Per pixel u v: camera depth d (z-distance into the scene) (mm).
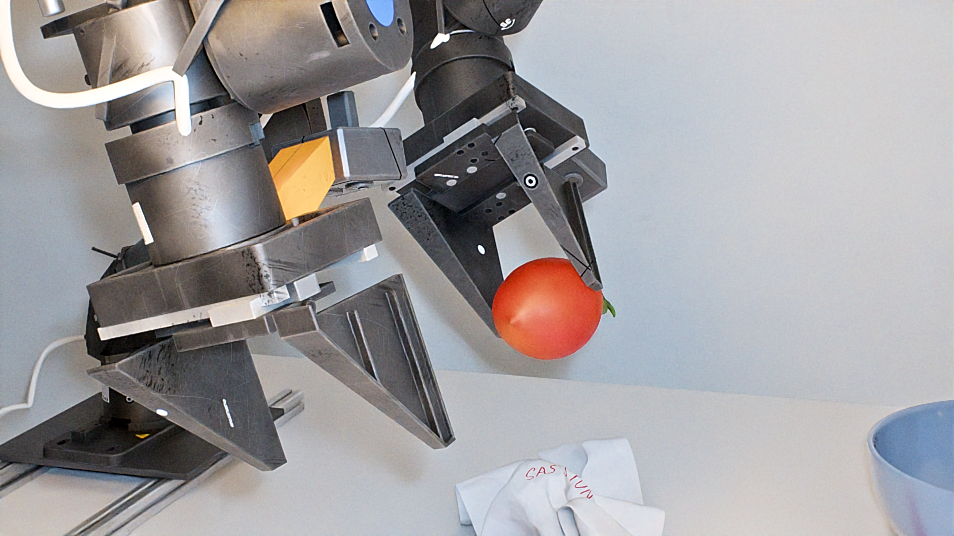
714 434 1537
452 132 939
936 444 1347
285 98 644
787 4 1821
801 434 1536
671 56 1871
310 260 650
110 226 2134
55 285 2177
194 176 652
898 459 1321
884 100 1811
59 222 2156
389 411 673
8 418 2241
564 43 1906
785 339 1897
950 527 1163
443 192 962
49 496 1389
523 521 1222
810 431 1544
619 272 1941
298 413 1604
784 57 1834
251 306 634
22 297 2196
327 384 1702
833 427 1555
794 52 1829
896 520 1215
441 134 951
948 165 1804
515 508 1223
